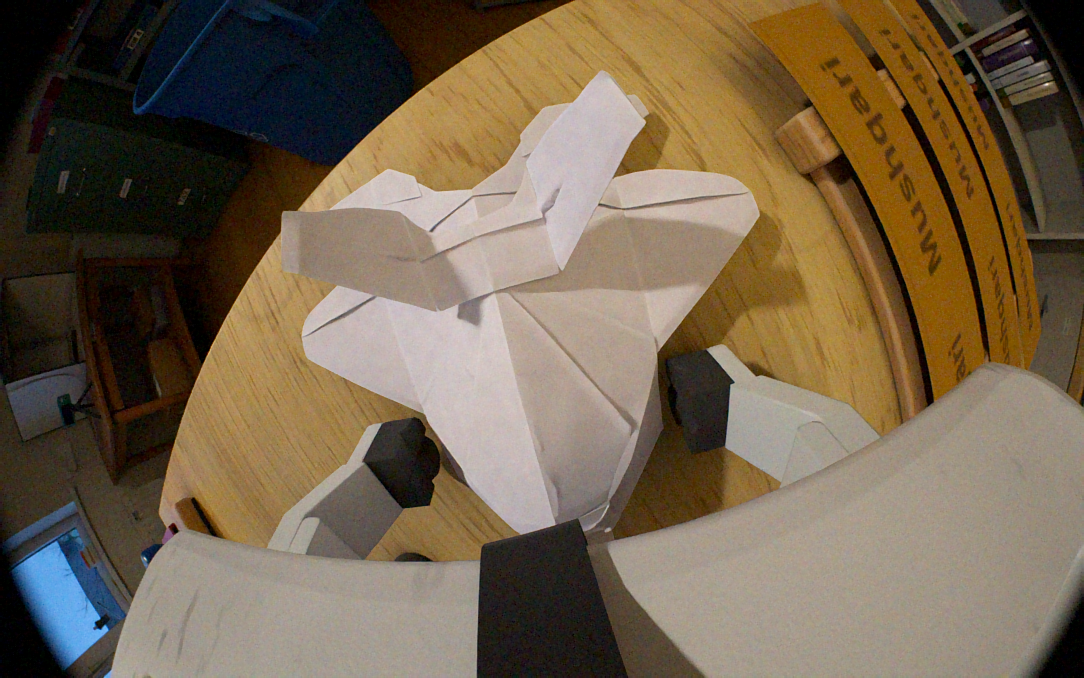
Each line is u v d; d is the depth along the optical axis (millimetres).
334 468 102
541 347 66
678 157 80
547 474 60
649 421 72
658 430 75
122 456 492
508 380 64
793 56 53
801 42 51
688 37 72
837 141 58
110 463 406
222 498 116
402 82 817
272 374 99
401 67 759
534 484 61
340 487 60
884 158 57
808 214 78
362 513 64
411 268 64
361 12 494
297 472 105
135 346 805
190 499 118
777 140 74
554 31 75
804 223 79
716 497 94
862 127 56
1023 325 52
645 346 74
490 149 83
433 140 83
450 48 864
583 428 64
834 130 57
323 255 50
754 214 71
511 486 64
